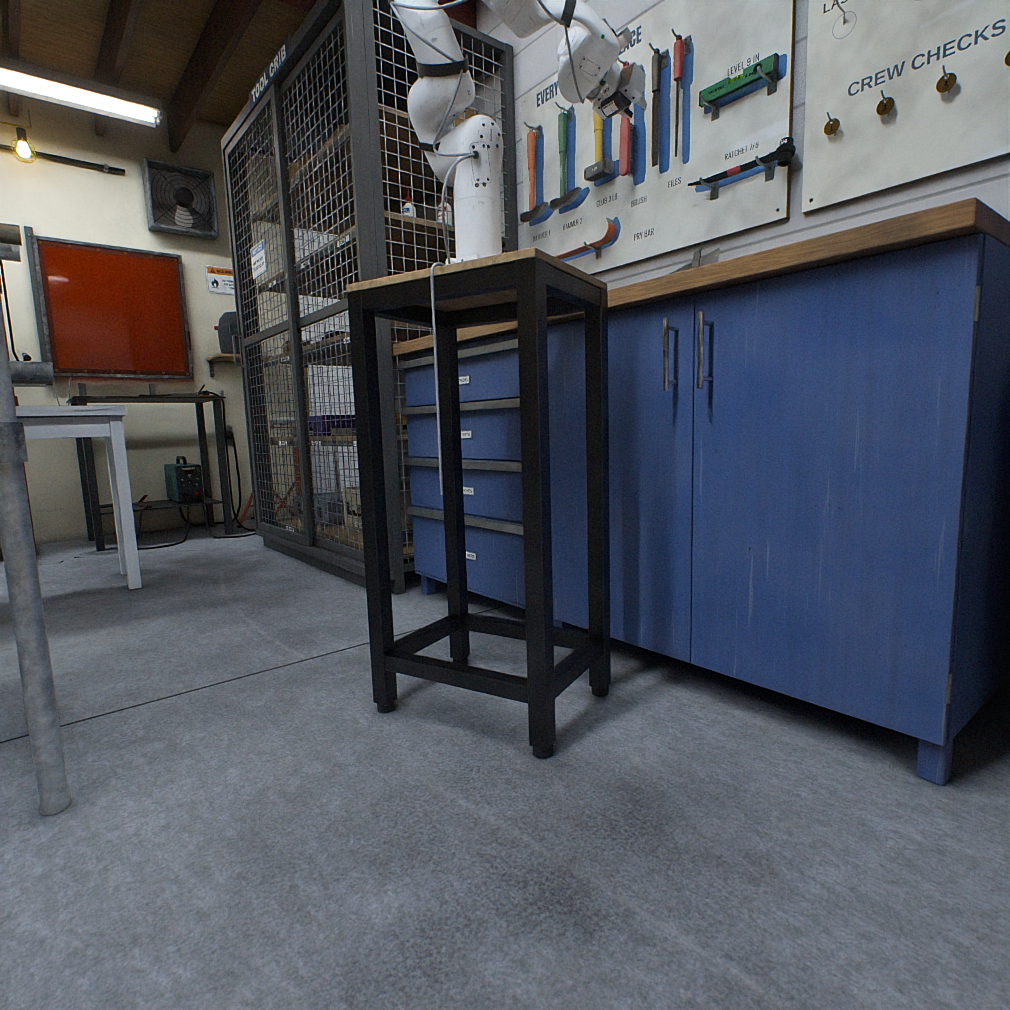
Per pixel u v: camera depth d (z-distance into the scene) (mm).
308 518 2761
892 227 923
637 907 780
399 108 2822
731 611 1255
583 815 966
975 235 878
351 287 1214
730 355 1194
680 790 1023
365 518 1280
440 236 2287
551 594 1110
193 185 4007
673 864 853
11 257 1667
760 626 1208
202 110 3897
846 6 1476
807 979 673
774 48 1617
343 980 690
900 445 982
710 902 784
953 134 1343
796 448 1113
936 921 744
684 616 1347
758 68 1582
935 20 1345
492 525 1821
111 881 855
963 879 809
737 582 1237
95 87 3111
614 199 2079
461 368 1900
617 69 1335
